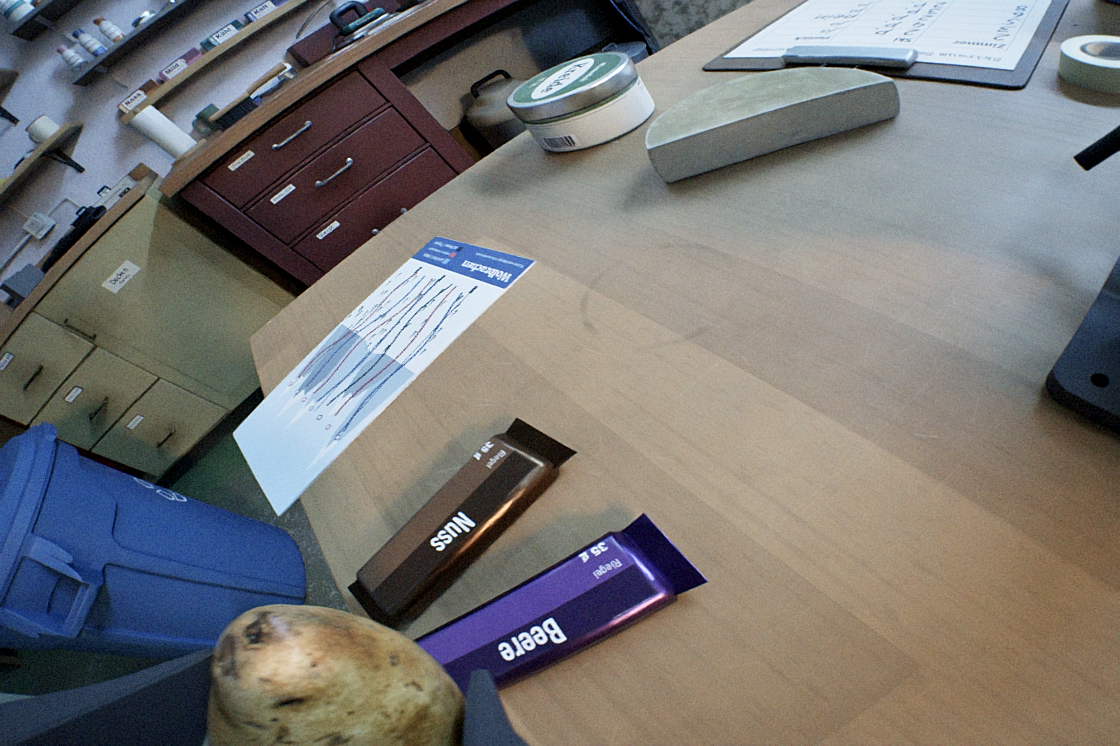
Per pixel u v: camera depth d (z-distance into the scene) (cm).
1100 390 10.9
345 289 36.3
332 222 138.0
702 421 17.8
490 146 201.6
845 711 9.9
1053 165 16.8
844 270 18.9
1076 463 10.9
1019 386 13.1
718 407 17.8
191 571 86.7
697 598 13.9
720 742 10.6
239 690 5.4
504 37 177.9
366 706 6.0
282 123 114.6
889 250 18.5
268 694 5.4
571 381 21.6
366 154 131.3
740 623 12.8
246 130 106.9
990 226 16.8
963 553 11.2
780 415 16.6
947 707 8.8
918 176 20.0
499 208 33.8
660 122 26.8
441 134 138.3
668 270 23.2
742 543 14.4
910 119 22.5
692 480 16.5
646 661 13.2
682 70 37.1
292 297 155.2
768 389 17.4
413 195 146.0
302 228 134.4
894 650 10.4
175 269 129.7
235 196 119.3
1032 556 10.2
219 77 137.4
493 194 35.6
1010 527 10.9
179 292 134.0
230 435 174.7
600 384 20.8
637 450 18.2
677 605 14.0
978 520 11.5
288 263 137.6
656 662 13.0
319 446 26.0
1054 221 15.4
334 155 126.9
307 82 107.3
